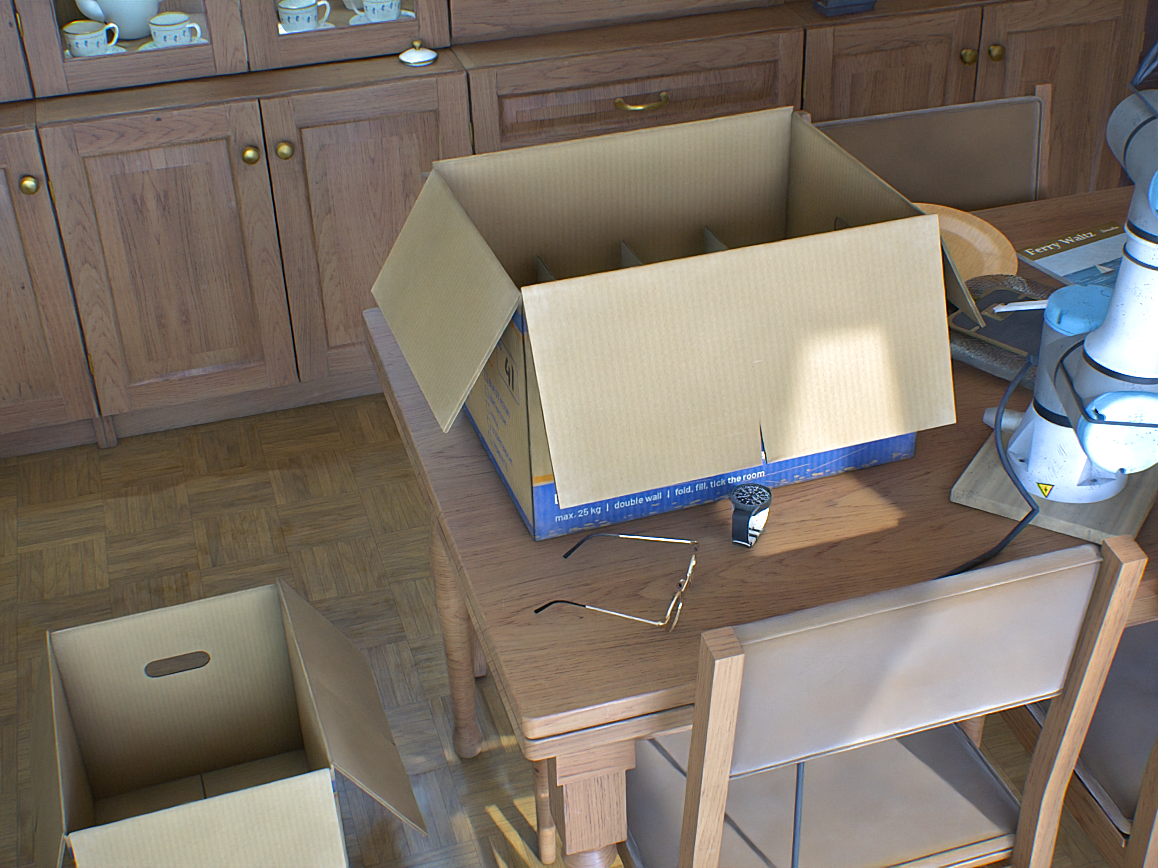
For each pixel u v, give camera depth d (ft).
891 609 4.553
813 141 6.160
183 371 10.562
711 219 6.430
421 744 8.226
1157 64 4.893
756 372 5.262
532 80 10.216
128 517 10.031
